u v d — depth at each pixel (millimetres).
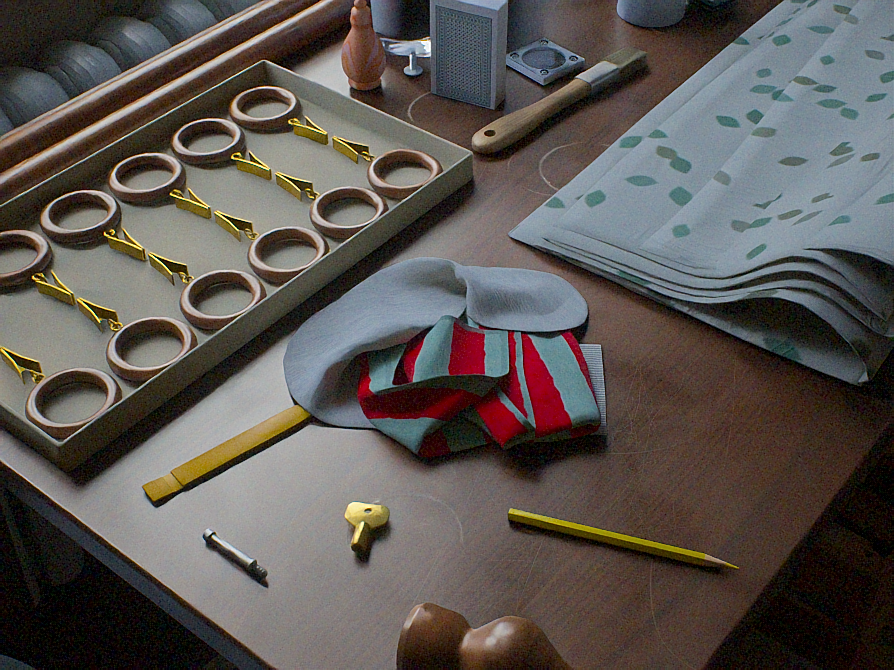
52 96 1113
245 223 915
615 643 662
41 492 742
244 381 810
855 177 888
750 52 1093
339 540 714
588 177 968
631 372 814
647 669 650
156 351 827
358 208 943
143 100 1011
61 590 1563
